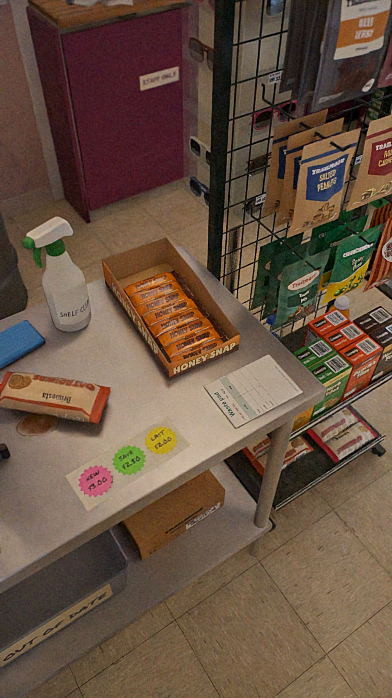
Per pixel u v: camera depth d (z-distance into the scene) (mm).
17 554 809
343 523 1732
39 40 2206
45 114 2514
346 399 1523
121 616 1349
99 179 2594
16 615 1348
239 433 945
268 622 1544
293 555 1666
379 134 978
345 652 1496
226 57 914
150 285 1151
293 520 1737
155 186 2811
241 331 1099
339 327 1482
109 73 2281
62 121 2385
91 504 860
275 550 1675
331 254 1214
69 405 918
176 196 2875
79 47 2143
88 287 1179
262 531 1491
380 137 981
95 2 2107
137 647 1502
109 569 1421
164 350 1046
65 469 899
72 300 1031
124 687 1441
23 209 2775
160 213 2778
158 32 2283
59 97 2289
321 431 1756
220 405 978
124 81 2341
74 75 2204
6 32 2219
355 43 782
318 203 979
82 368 1036
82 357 1053
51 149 2643
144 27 2236
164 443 931
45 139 2593
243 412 968
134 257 1173
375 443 1788
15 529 834
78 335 1090
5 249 2093
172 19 2280
